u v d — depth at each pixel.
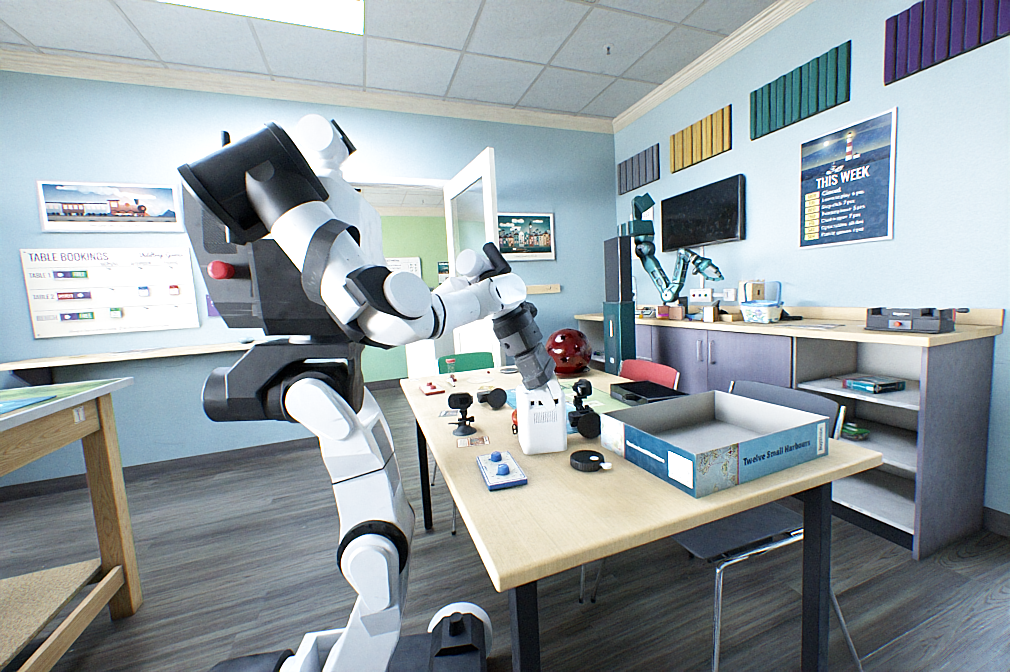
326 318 0.726
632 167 3.630
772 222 2.486
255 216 0.589
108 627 1.445
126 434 2.697
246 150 0.538
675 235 3.158
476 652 1.050
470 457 0.960
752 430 1.026
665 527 0.654
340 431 0.760
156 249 2.667
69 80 2.473
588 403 1.351
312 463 2.833
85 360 2.332
